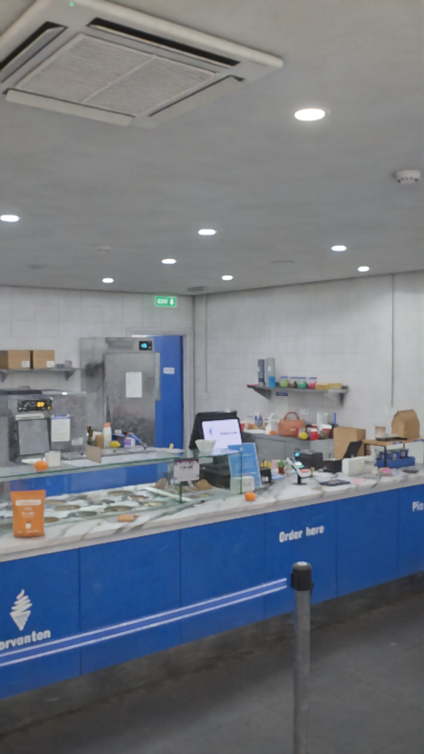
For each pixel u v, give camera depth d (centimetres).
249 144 266.6
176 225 438.7
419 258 599.5
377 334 730.9
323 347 792.8
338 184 331.3
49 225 436.9
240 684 385.8
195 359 990.0
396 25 168.7
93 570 362.7
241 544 421.7
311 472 513.6
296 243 514.0
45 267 646.8
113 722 346.4
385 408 724.1
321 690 378.5
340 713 354.3
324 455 737.1
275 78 201.8
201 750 321.8
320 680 390.1
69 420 642.0
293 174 312.3
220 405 947.0
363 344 746.3
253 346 889.3
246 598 265.2
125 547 373.7
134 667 379.9
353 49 182.3
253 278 762.5
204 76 191.7
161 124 234.3
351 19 165.7
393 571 508.3
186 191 345.1
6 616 335.5
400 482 502.7
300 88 209.5
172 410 1013.5
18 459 603.4
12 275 723.7
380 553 498.9
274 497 439.9
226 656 418.1
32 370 818.6
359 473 518.8
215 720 348.1
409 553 518.7
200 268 668.4
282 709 358.6
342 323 769.1
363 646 434.8
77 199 362.3
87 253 563.0
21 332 840.4
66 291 873.5
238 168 301.8
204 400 975.6
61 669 353.5
